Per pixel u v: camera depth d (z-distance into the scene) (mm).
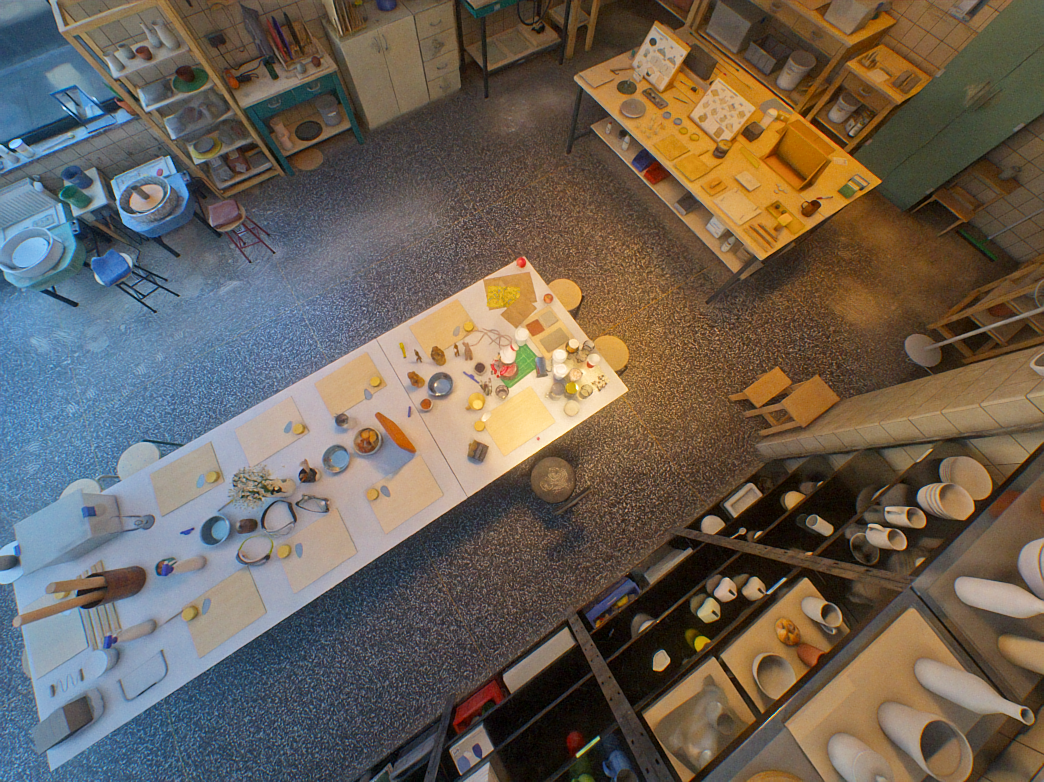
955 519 1454
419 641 2572
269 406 2323
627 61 3325
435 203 3808
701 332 3325
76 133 3148
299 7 3244
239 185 3782
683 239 3651
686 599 1819
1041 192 3209
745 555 1881
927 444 1813
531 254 3600
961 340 3290
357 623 2609
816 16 3416
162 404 3132
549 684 2003
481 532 2799
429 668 2521
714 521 2583
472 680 2498
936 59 3332
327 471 2194
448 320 2506
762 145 2989
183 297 3467
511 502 2867
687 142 3001
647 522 2816
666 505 2854
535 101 4285
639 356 3253
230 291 3485
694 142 3001
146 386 3185
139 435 3047
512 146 4058
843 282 3487
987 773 975
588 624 2440
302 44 3380
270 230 3711
